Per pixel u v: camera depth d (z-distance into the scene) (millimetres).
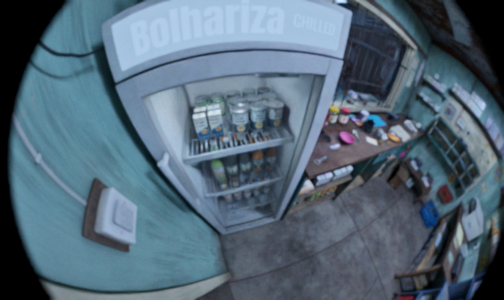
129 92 202
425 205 1282
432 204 1195
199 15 153
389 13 424
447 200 863
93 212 122
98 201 142
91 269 67
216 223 917
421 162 1404
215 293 915
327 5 170
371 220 1386
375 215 1424
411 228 1204
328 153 845
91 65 110
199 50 208
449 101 684
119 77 169
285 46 247
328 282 983
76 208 90
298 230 1368
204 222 937
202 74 246
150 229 308
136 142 337
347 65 2612
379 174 1822
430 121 1149
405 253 996
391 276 856
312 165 780
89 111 139
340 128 1031
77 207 92
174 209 523
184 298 266
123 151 267
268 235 1333
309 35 232
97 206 136
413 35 554
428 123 1197
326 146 885
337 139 939
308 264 1129
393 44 1290
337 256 1157
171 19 138
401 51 857
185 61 212
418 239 1061
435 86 830
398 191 1634
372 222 1367
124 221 169
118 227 151
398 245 1099
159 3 101
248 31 205
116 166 231
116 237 139
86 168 133
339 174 1139
